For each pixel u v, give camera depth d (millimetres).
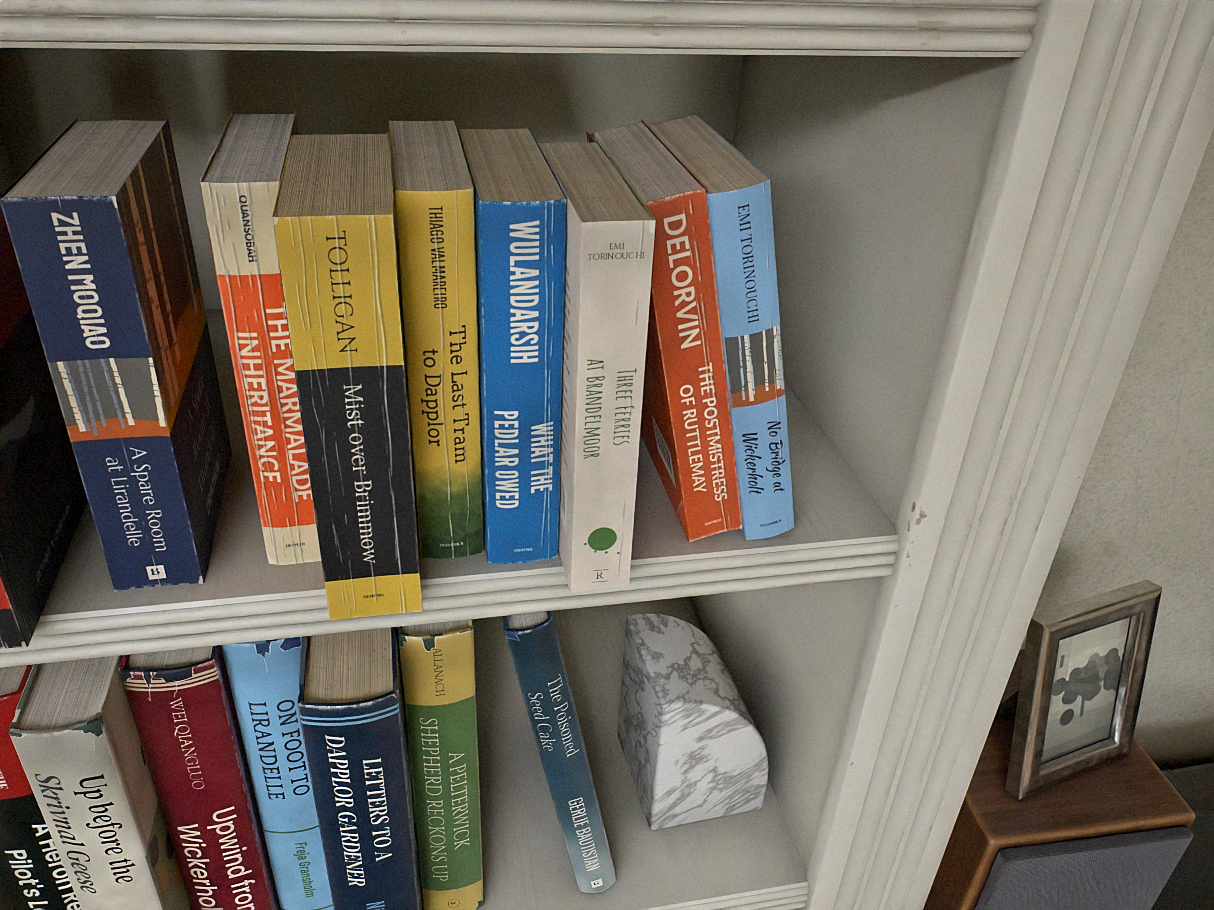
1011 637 543
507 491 440
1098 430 472
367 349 360
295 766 530
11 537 394
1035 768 813
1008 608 530
